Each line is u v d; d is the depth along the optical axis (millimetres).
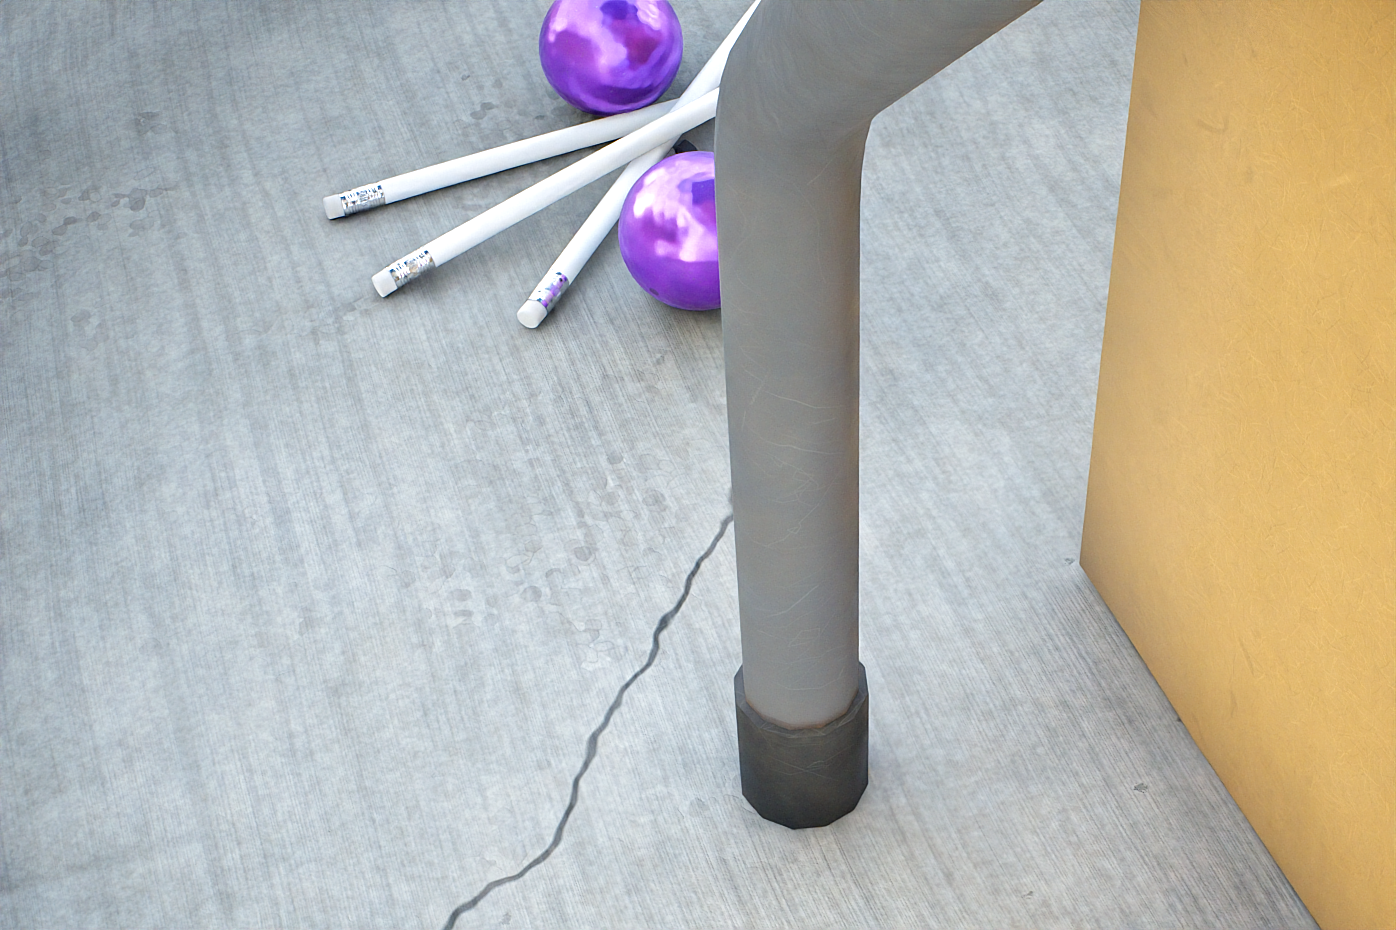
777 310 375
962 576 541
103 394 577
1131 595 516
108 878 486
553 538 547
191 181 629
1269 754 476
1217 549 463
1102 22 678
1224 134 397
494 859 491
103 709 514
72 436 567
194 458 562
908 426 571
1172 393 457
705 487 557
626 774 505
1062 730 514
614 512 552
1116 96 655
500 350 586
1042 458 565
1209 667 489
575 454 564
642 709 516
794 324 378
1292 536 430
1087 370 584
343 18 678
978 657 527
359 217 619
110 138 643
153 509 552
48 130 646
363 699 517
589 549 545
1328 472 407
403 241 612
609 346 587
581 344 587
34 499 554
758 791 491
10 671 521
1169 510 479
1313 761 457
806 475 409
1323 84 359
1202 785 506
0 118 650
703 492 556
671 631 530
